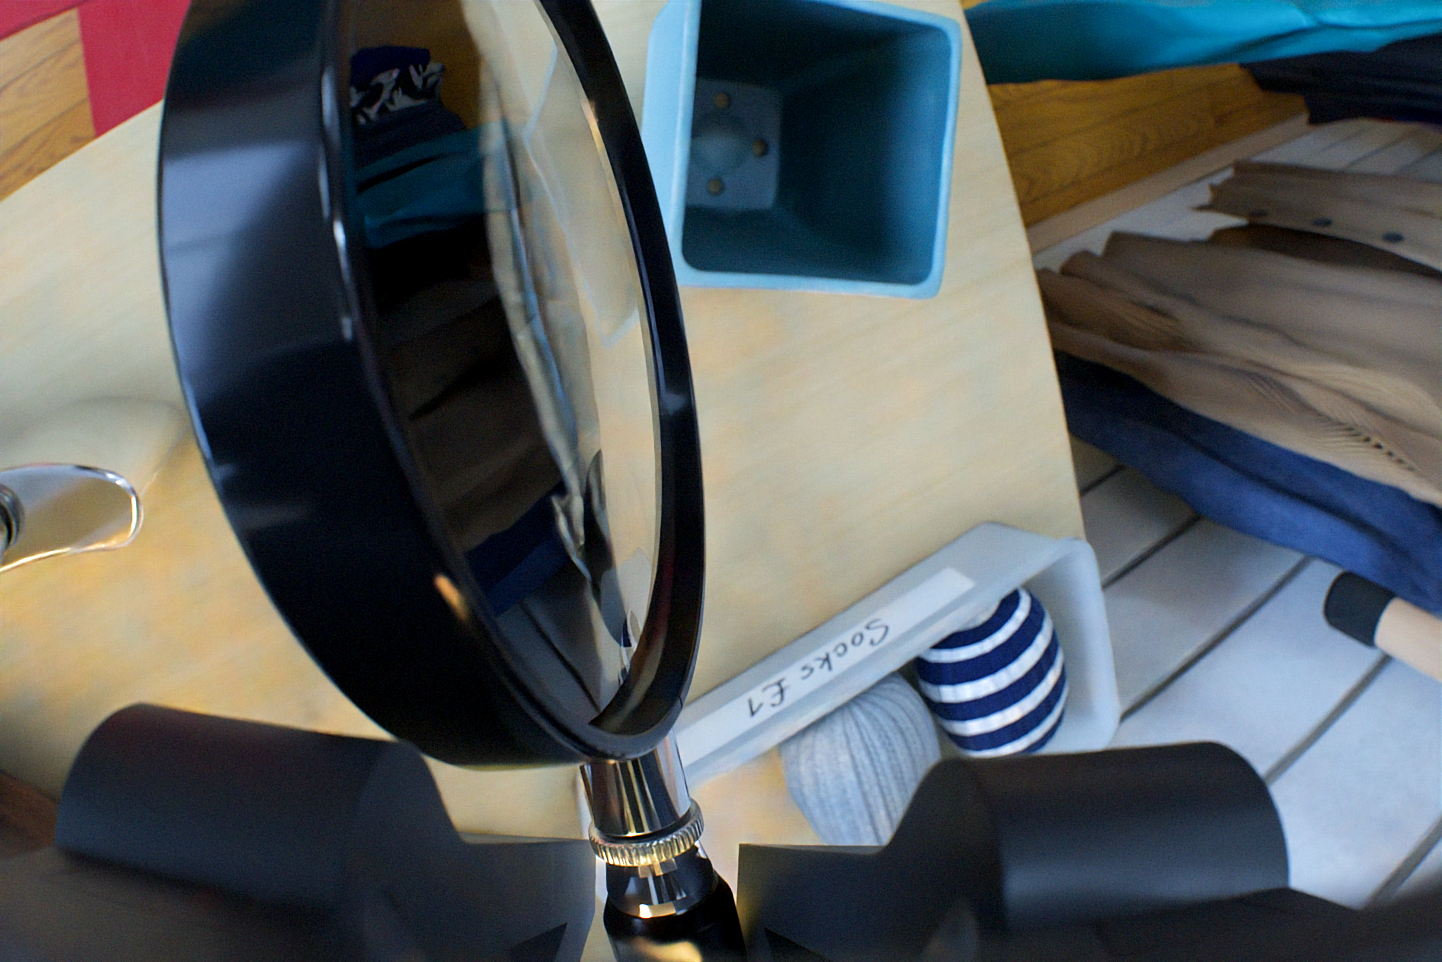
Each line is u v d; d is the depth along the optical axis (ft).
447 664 0.186
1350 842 1.109
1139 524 2.049
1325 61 2.668
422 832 0.176
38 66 2.550
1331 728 1.316
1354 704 1.331
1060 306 2.223
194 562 0.990
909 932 0.180
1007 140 4.124
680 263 0.804
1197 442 1.815
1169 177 4.369
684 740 1.197
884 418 1.271
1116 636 1.762
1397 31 0.938
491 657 0.184
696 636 0.358
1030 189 4.249
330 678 0.193
